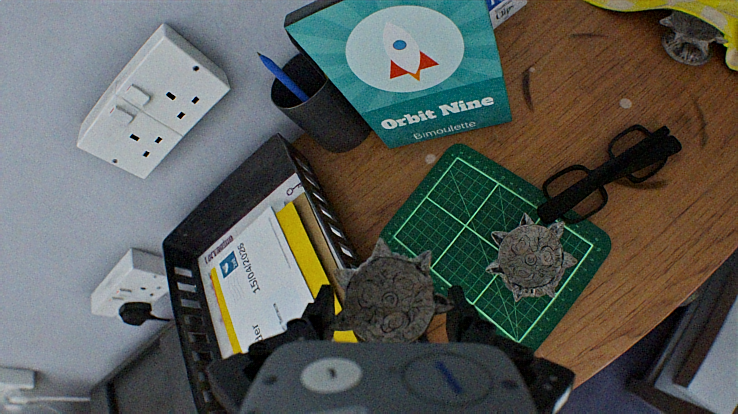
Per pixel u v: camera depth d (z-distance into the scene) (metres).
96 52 0.260
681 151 0.240
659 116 0.258
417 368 0.115
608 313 0.231
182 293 0.397
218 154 0.420
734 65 0.224
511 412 0.091
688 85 0.251
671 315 0.745
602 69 0.299
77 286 0.453
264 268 0.377
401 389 0.103
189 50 0.287
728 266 0.605
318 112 0.340
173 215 0.455
